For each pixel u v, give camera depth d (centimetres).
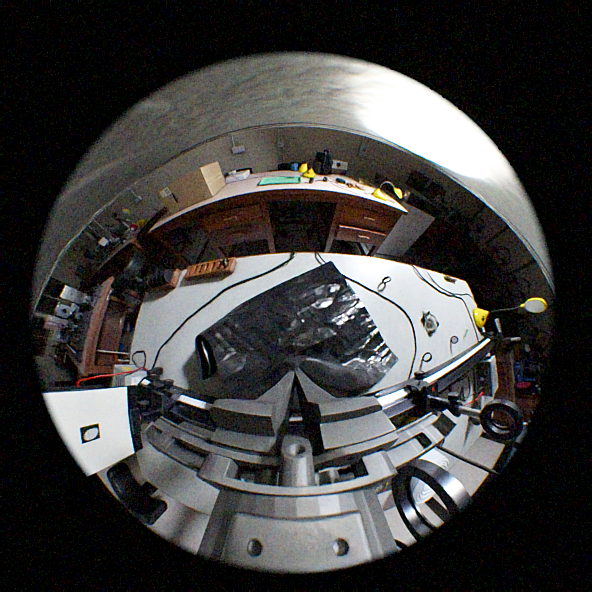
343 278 29.0
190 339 24.4
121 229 97.1
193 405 14.1
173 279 28.5
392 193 71.7
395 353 22.8
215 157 75.5
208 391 20.5
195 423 11.1
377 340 23.8
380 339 23.9
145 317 26.3
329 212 91.6
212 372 19.1
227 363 18.3
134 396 7.2
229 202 59.7
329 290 27.9
